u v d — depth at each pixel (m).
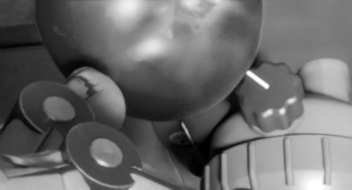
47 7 0.188
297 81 0.243
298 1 0.253
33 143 0.136
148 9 0.179
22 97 0.142
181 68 0.186
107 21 0.178
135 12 0.178
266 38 0.275
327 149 0.247
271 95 0.243
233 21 0.192
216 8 0.191
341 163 0.247
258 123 0.246
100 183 0.109
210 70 0.190
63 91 0.150
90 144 0.114
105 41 0.181
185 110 0.198
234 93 0.286
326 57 0.286
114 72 0.186
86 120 0.147
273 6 0.256
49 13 0.187
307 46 0.279
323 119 0.257
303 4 0.255
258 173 0.250
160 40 0.183
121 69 0.185
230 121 0.272
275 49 0.281
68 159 0.110
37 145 0.135
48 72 1.915
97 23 0.179
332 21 0.264
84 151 0.112
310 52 0.283
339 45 0.278
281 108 0.240
